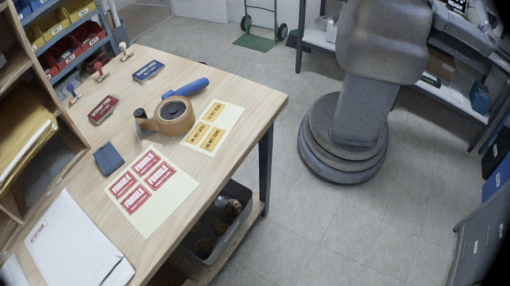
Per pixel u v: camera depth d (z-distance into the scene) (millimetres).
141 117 658
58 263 418
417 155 1550
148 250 473
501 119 1170
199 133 671
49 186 562
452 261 1003
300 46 1964
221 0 2643
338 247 1226
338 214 1353
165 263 1041
